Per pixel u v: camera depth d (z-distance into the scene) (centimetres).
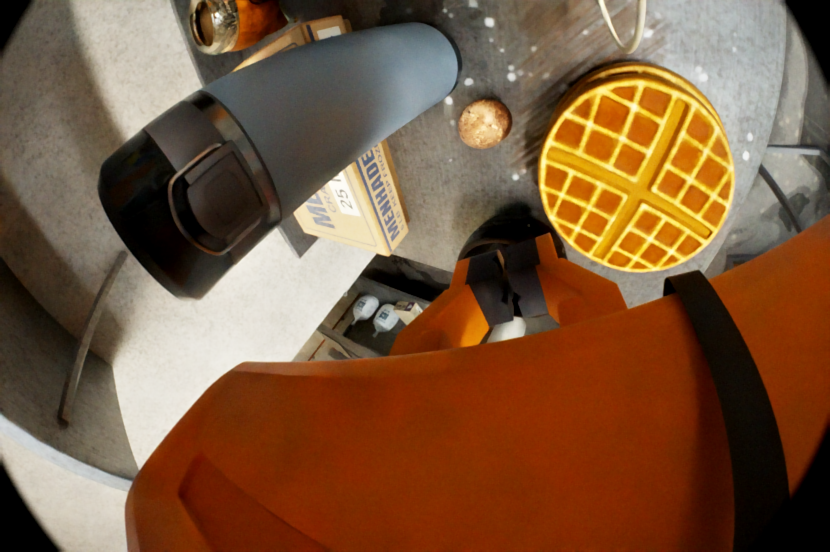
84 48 9.9
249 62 22.6
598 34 12.3
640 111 11.9
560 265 6.0
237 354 46.6
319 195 34.8
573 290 5.1
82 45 9.3
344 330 254.3
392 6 18.3
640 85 10.7
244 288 45.9
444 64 17.0
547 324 181.0
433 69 16.0
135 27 15.1
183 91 26.5
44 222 12.7
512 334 183.7
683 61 9.2
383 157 30.7
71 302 17.6
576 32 13.1
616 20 10.6
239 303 45.5
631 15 9.6
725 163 9.2
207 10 15.8
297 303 58.6
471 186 29.8
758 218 47.4
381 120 13.9
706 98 8.8
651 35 9.6
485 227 26.1
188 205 6.7
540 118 20.1
